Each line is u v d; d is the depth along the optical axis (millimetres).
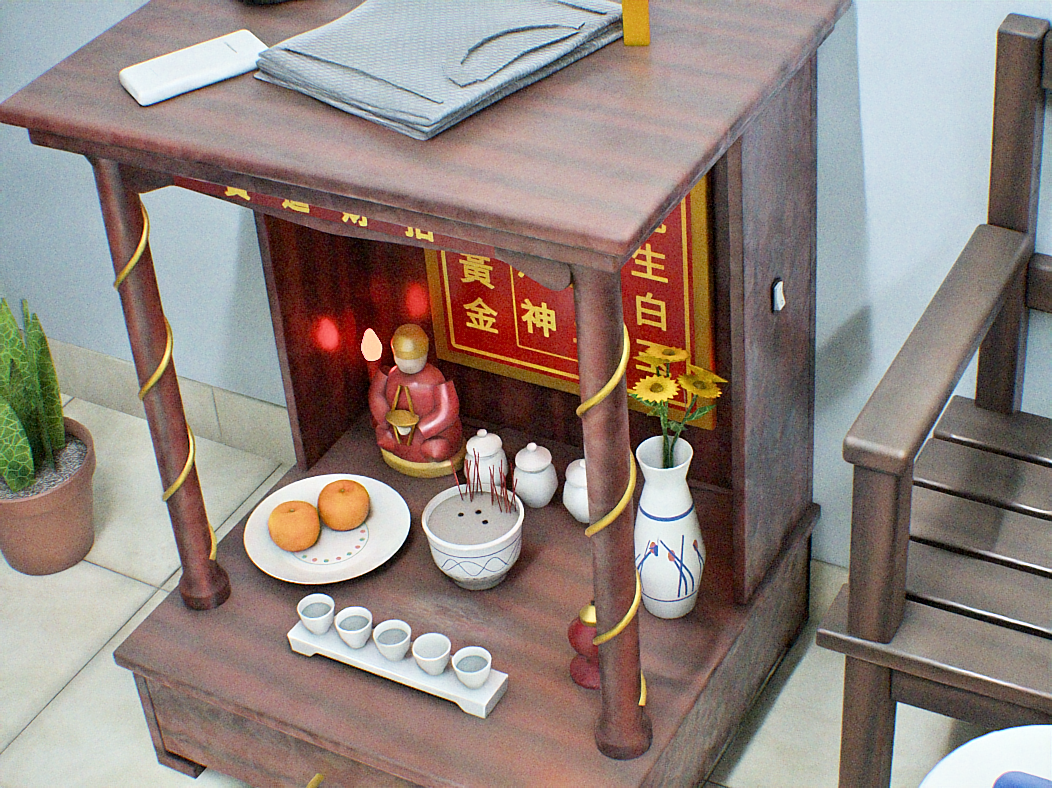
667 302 2172
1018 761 1297
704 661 2070
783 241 1967
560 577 2199
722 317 2164
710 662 2068
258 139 1695
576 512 2253
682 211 2091
